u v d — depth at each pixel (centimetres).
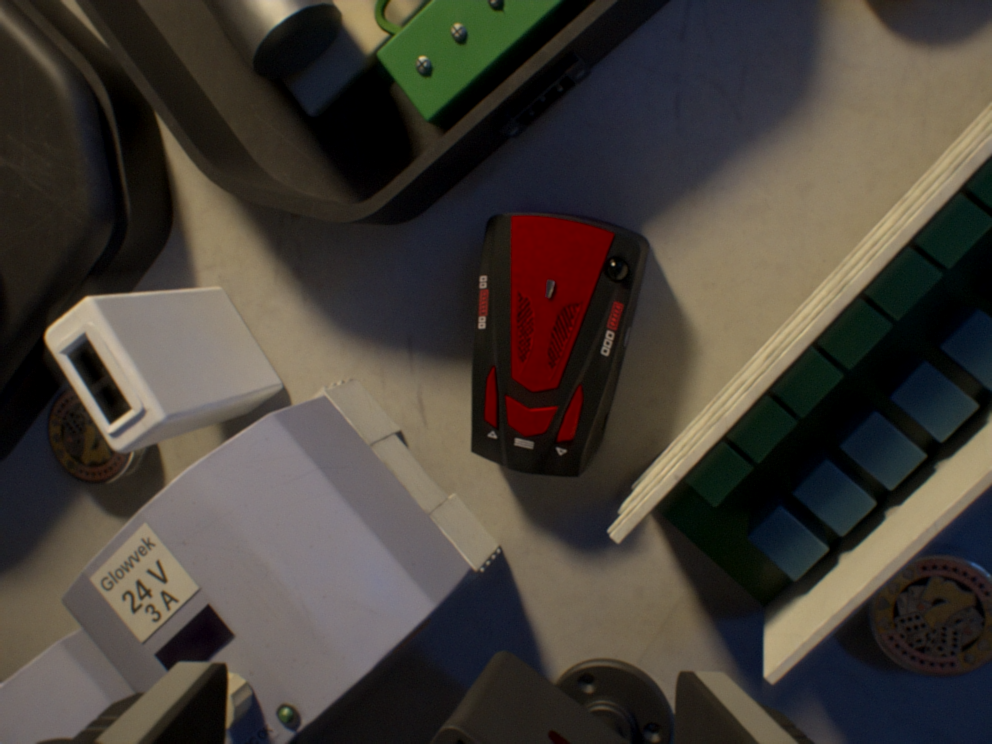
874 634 35.0
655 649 38.9
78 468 43.7
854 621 36.6
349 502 33.2
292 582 31.1
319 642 30.8
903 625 34.6
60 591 46.9
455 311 39.3
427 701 42.2
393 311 40.0
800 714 37.7
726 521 36.0
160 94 36.5
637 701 38.9
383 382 40.6
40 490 46.4
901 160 33.9
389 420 40.3
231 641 31.1
